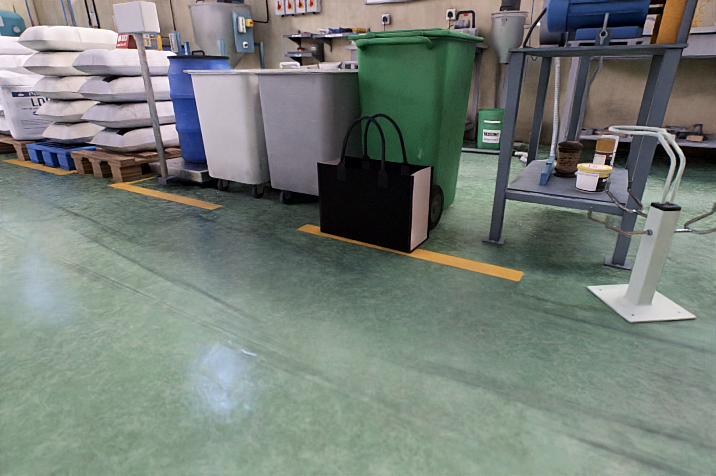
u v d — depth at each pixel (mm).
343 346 1033
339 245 1634
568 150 1709
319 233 1754
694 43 2562
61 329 1105
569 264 1467
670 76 1209
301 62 4906
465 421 811
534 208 2066
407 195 1476
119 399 868
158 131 2340
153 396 876
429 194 1623
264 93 1891
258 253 1564
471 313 1172
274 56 5084
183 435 781
